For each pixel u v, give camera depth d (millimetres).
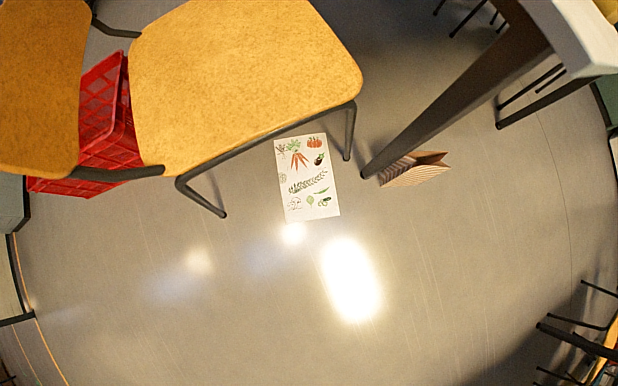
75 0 157
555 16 53
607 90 668
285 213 770
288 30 344
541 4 57
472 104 208
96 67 457
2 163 74
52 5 106
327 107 333
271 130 331
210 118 327
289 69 335
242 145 339
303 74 334
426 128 315
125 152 563
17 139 94
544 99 501
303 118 344
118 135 467
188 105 329
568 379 390
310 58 337
